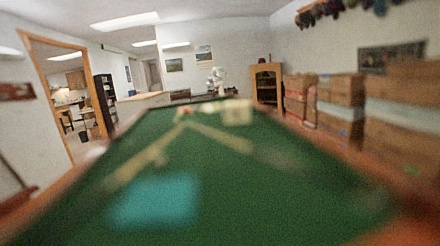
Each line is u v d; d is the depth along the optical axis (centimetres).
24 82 172.9
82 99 645.7
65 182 66.3
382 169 51.8
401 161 111.5
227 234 44.3
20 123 163.0
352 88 167.7
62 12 181.7
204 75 390.4
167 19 317.8
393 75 116.0
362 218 39.9
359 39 173.7
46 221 49.2
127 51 569.2
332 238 33.5
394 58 137.1
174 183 68.9
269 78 387.5
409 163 105.3
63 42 243.3
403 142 108.0
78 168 79.4
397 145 113.1
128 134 142.7
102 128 365.2
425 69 94.1
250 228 45.4
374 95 132.1
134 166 84.5
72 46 267.2
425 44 112.7
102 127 364.7
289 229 42.9
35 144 175.5
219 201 57.9
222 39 376.8
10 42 168.4
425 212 37.8
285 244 38.6
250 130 120.0
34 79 186.3
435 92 87.3
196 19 351.6
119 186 70.0
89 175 79.5
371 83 132.9
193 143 109.6
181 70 375.3
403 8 122.2
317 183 59.2
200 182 69.7
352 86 167.0
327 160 72.1
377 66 158.1
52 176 190.8
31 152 169.1
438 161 89.9
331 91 196.7
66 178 69.7
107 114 366.6
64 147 224.8
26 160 162.5
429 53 112.4
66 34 252.4
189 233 45.5
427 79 90.7
